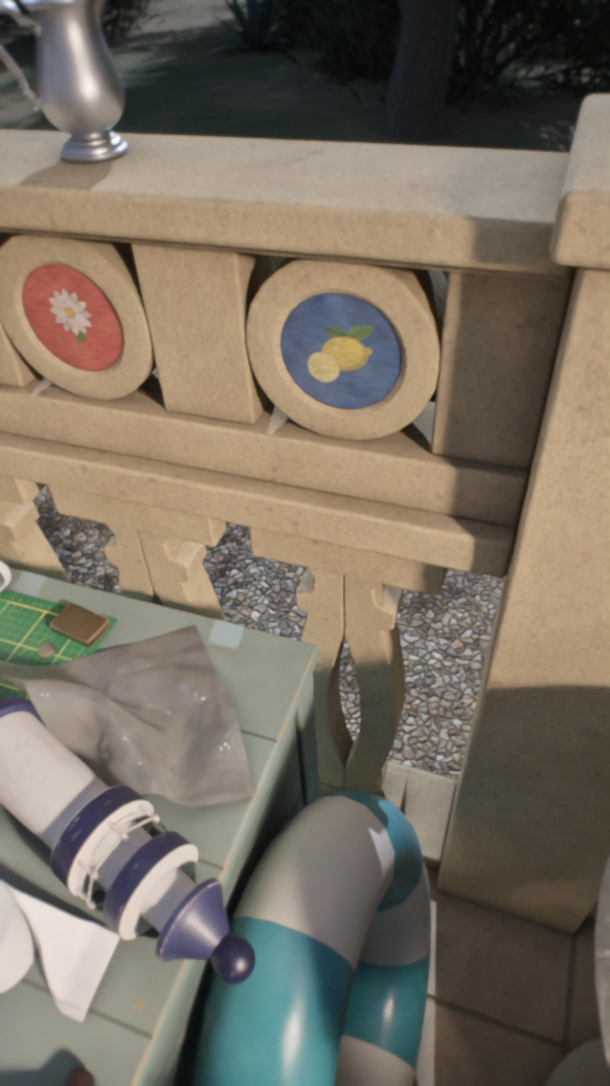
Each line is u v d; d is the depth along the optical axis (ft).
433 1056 2.977
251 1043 1.853
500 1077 2.913
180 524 2.587
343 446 2.026
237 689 2.319
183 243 1.748
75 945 1.715
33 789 1.827
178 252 1.814
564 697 2.155
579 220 1.205
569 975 3.182
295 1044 1.860
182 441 2.213
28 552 3.187
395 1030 2.718
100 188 1.643
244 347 1.947
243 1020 1.882
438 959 3.249
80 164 1.804
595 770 2.353
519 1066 2.937
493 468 1.919
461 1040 3.014
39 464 2.415
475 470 1.919
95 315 2.064
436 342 1.746
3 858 1.941
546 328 1.625
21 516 3.060
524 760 2.453
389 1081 2.606
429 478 1.983
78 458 2.353
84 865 1.682
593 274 1.312
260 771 2.100
